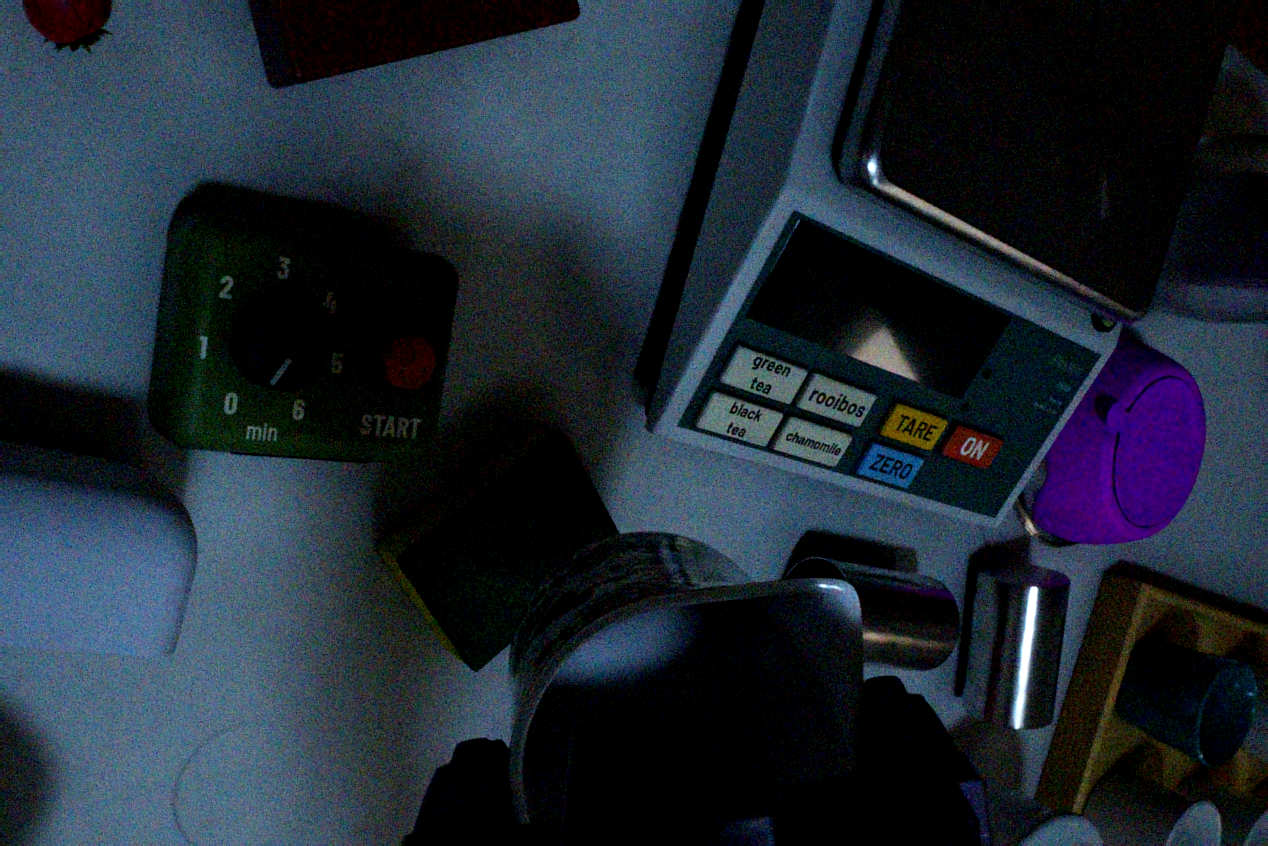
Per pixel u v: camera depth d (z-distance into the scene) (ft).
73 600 0.994
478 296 1.412
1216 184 2.015
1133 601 2.219
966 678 2.038
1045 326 1.705
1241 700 2.297
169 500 1.062
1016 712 1.965
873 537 1.887
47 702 1.212
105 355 1.185
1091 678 2.246
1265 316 2.460
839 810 0.626
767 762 0.552
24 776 1.212
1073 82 1.523
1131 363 1.986
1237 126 2.276
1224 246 1.975
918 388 1.649
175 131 1.186
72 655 1.218
